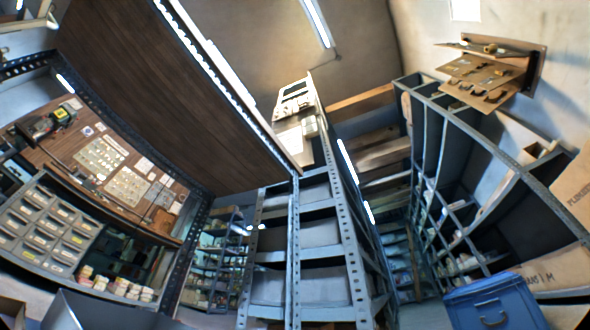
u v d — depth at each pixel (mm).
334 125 2662
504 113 856
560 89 433
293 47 2118
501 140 975
